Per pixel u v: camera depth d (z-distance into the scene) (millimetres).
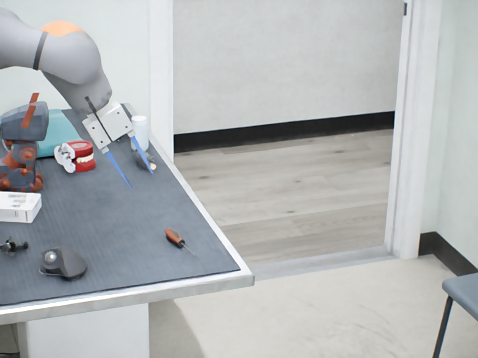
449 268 3992
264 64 5005
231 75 4971
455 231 3922
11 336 3504
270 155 5029
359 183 4736
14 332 3528
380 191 4658
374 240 4212
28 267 2286
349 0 5014
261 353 3439
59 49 2103
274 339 3519
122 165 2824
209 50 4881
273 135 5178
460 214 3870
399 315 3672
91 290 2198
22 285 2211
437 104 3833
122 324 2785
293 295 3796
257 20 4899
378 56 5195
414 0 3670
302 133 5228
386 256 4085
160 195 2648
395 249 4073
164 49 3377
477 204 3742
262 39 4948
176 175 2779
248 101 5058
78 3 3232
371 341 3513
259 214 4422
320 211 4457
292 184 4715
